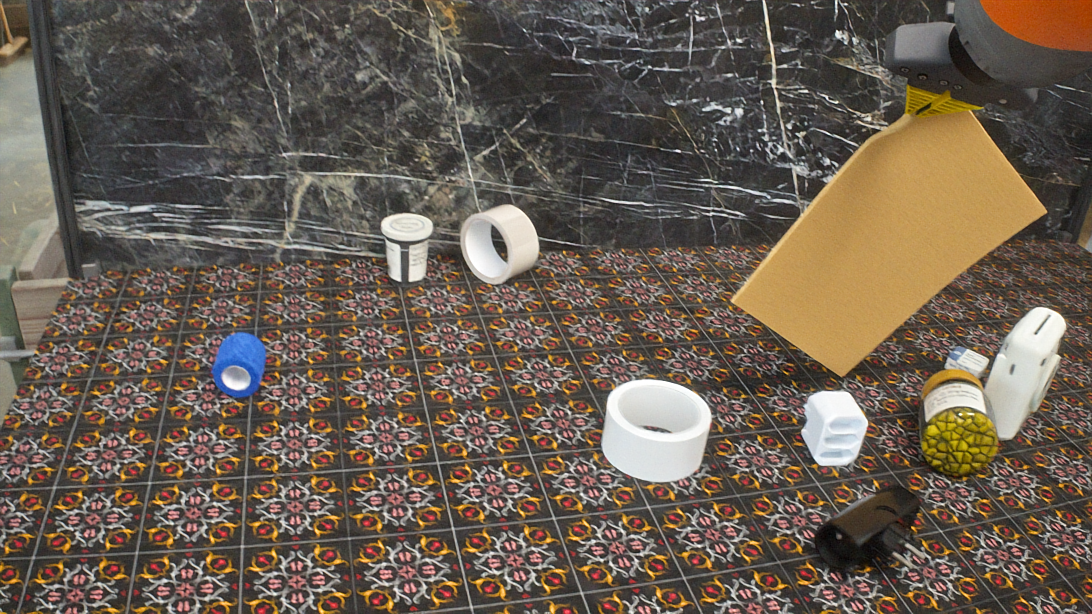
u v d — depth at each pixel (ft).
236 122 3.362
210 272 3.583
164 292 3.404
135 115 3.242
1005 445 2.885
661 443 2.543
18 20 17.052
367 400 2.875
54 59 3.047
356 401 2.865
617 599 2.188
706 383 3.120
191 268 3.602
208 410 2.748
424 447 2.682
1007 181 2.485
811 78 3.858
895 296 2.782
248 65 3.260
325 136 3.483
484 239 3.773
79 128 3.206
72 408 2.682
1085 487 2.687
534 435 2.779
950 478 2.706
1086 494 2.653
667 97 3.748
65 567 2.088
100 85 3.146
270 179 3.518
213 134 3.362
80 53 3.064
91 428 2.603
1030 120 4.274
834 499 2.588
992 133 4.257
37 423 2.593
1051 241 4.717
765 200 4.138
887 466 2.748
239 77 3.274
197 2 3.088
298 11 3.202
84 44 3.051
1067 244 4.704
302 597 2.105
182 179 3.422
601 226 4.001
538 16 3.436
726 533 2.432
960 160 2.456
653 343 3.342
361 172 3.599
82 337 3.060
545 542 2.356
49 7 2.946
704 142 3.903
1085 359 3.485
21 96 14.118
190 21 3.117
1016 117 4.242
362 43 3.327
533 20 3.440
